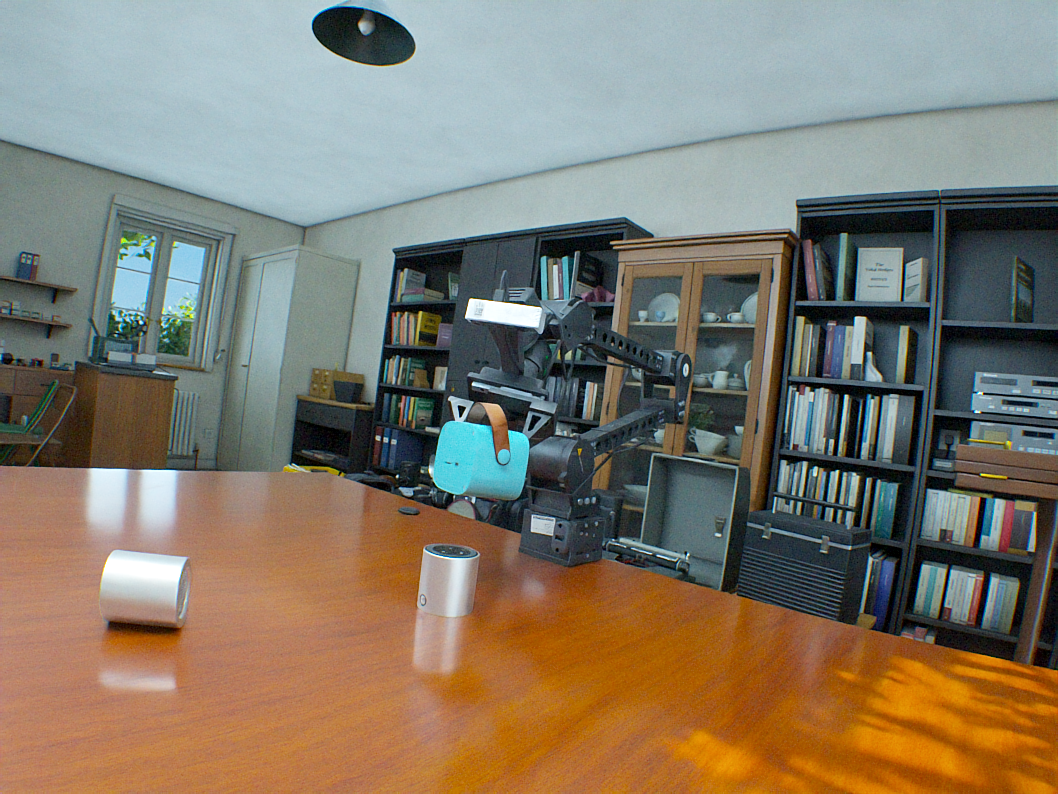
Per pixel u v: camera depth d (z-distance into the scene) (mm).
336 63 2770
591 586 768
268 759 313
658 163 3350
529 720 408
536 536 894
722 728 418
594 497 904
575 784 334
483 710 414
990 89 2101
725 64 2397
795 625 679
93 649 390
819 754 382
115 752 283
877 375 2301
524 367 765
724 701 465
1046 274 2034
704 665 540
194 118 3515
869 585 2200
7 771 241
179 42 2597
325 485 1251
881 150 2537
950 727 419
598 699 452
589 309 847
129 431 3469
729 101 2697
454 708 411
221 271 5441
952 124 2323
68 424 4224
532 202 3977
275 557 703
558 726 403
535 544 893
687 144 3230
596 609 677
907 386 2163
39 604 438
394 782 314
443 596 595
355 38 1871
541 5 2180
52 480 870
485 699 431
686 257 2738
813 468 2405
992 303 2174
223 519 838
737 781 347
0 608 411
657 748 384
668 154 3311
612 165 3566
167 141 3927
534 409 708
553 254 3585
